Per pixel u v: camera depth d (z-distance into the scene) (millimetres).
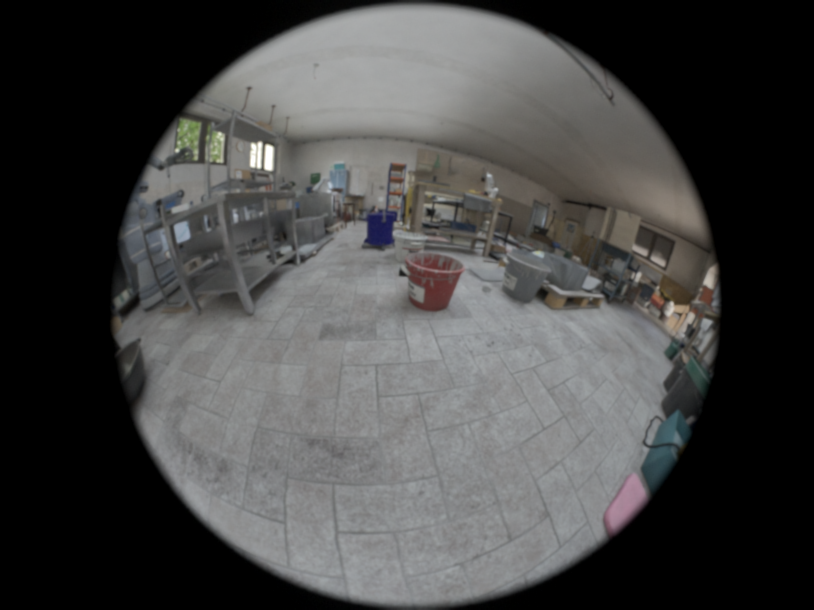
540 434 341
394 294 964
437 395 473
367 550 99
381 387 477
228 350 434
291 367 470
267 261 901
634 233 902
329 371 493
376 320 750
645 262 2623
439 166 1620
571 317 978
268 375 417
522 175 5538
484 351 649
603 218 4202
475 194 1563
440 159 1619
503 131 2654
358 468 269
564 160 2716
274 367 450
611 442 227
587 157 1908
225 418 237
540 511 146
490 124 2512
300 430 311
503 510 177
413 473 276
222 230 386
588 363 583
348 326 693
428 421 399
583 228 5440
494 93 1342
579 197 4893
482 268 1597
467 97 1674
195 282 631
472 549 102
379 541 123
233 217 900
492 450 323
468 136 3511
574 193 4784
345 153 4276
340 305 815
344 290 946
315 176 4394
